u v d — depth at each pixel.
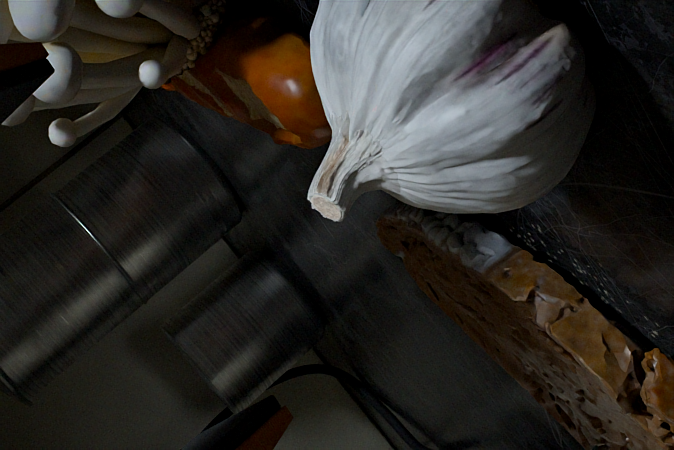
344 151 0.211
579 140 0.210
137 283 0.584
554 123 0.203
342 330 0.632
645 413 0.293
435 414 0.585
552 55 0.199
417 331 0.490
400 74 0.198
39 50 0.138
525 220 0.303
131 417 0.723
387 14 0.199
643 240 0.256
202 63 0.362
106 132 0.715
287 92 0.324
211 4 0.352
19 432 0.703
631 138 0.229
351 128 0.208
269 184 0.523
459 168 0.204
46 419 0.708
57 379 0.709
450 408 0.545
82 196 0.580
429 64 0.196
